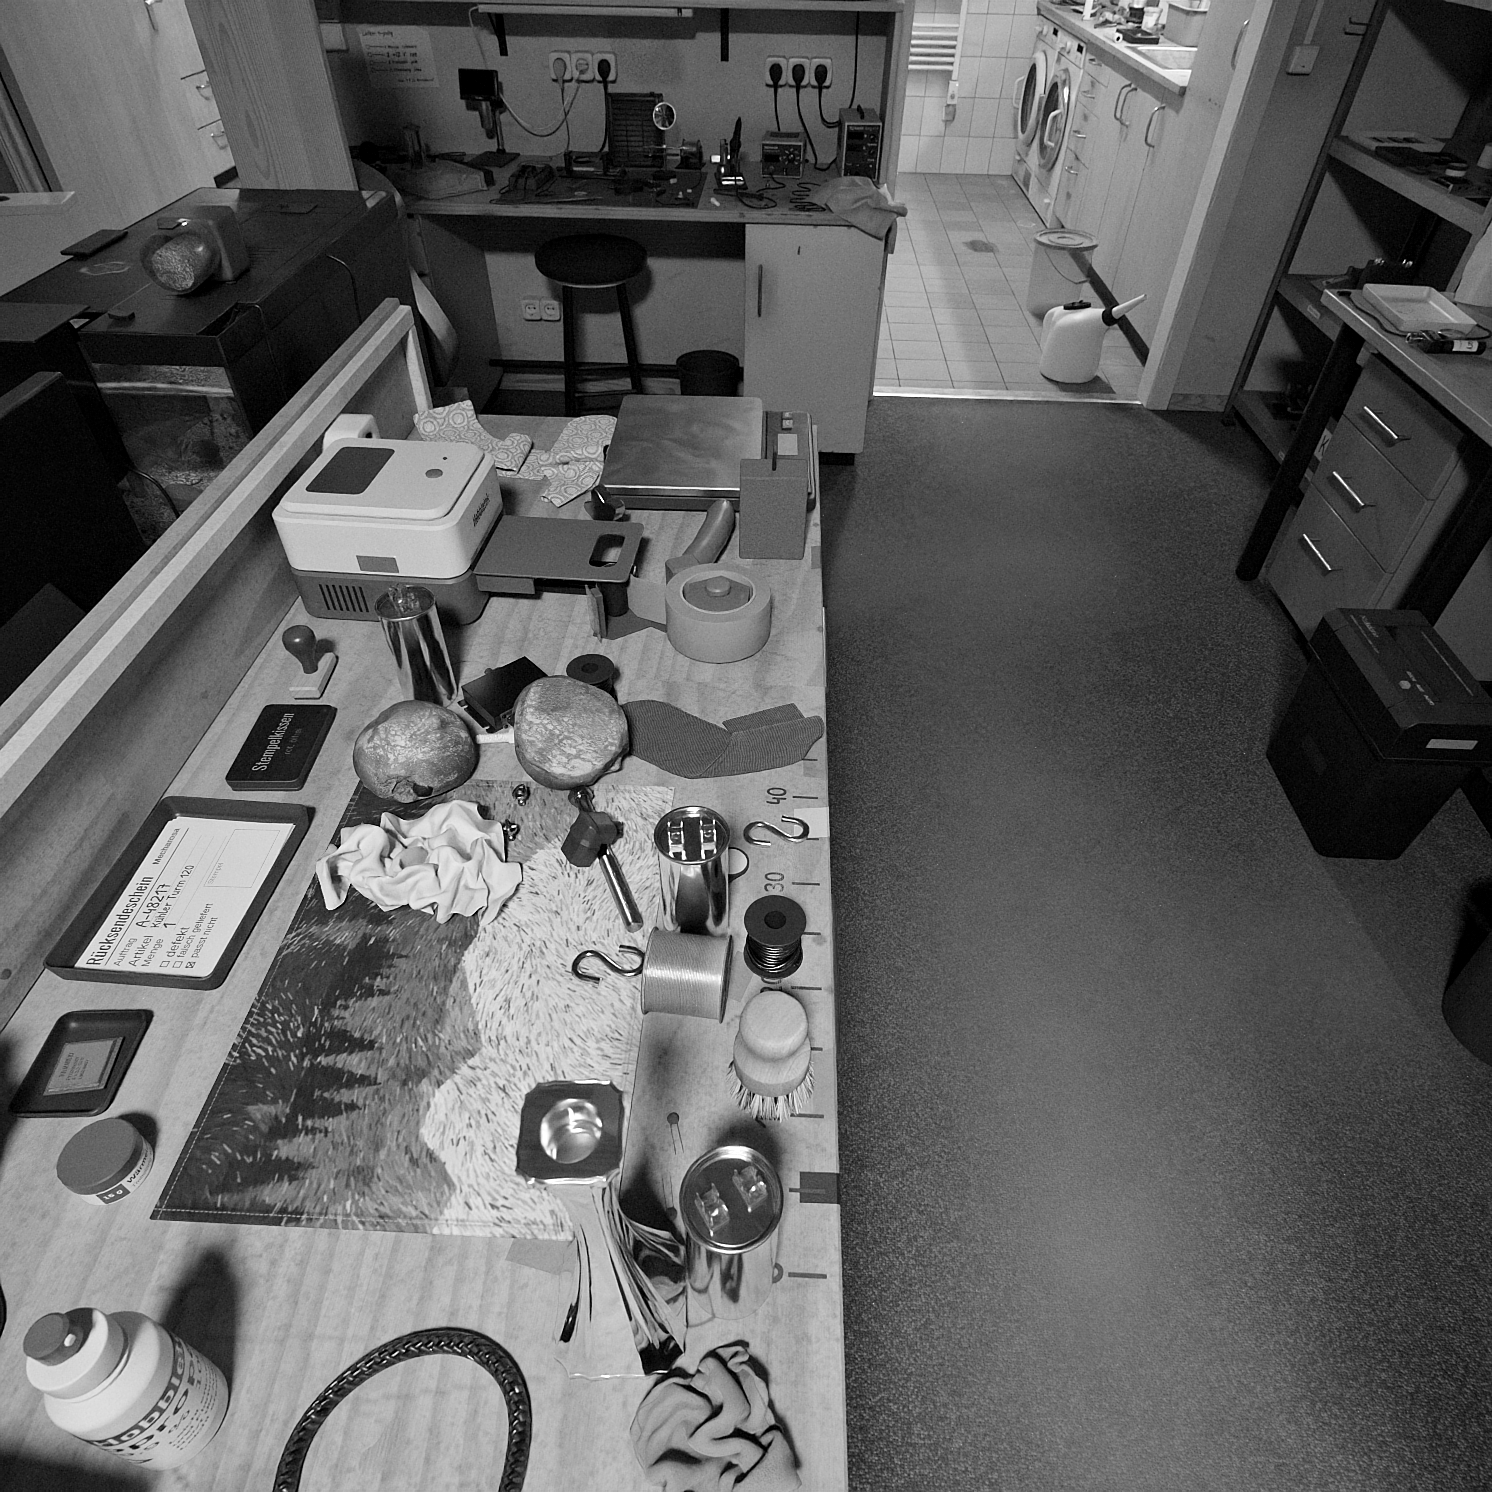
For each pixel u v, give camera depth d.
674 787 0.833
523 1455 0.476
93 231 3.363
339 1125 0.605
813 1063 0.644
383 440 1.020
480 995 0.675
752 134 2.921
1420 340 1.920
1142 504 2.935
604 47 2.786
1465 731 1.631
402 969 0.690
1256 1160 1.450
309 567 0.956
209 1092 0.623
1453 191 2.293
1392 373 2.056
